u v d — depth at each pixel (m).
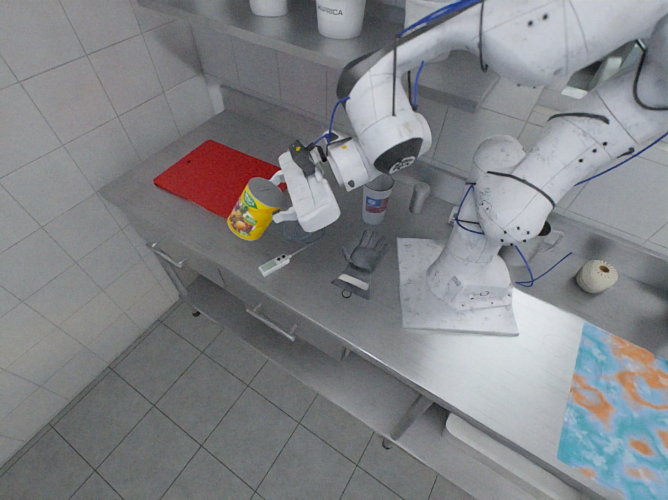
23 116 0.972
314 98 1.184
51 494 1.371
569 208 0.957
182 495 1.379
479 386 0.783
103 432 1.509
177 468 1.434
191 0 0.945
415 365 0.809
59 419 1.537
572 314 0.900
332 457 1.471
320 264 0.979
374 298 0.916
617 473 0.685
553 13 0.391
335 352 0.962
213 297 1.703
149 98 1.261
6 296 1.145
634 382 0.795
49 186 1.108
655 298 0.936
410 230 1.066
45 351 1.357
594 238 0.956
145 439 1.496
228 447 1.485
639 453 0.707
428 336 0.854
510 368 0.809
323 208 0.595
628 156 0.800
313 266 0.975
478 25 0.441
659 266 0.911
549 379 0.796
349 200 1.140
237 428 1.531
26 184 1.051
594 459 0.699
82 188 1.200
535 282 0.959
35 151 1.033
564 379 0.797
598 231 0.946
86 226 1.273
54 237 1.192
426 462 1.295
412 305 0.888
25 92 0.953
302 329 0.984
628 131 0.500
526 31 0.409
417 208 1.088
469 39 0.456
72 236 1.245
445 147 1.039
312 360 1.522
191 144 1.305
